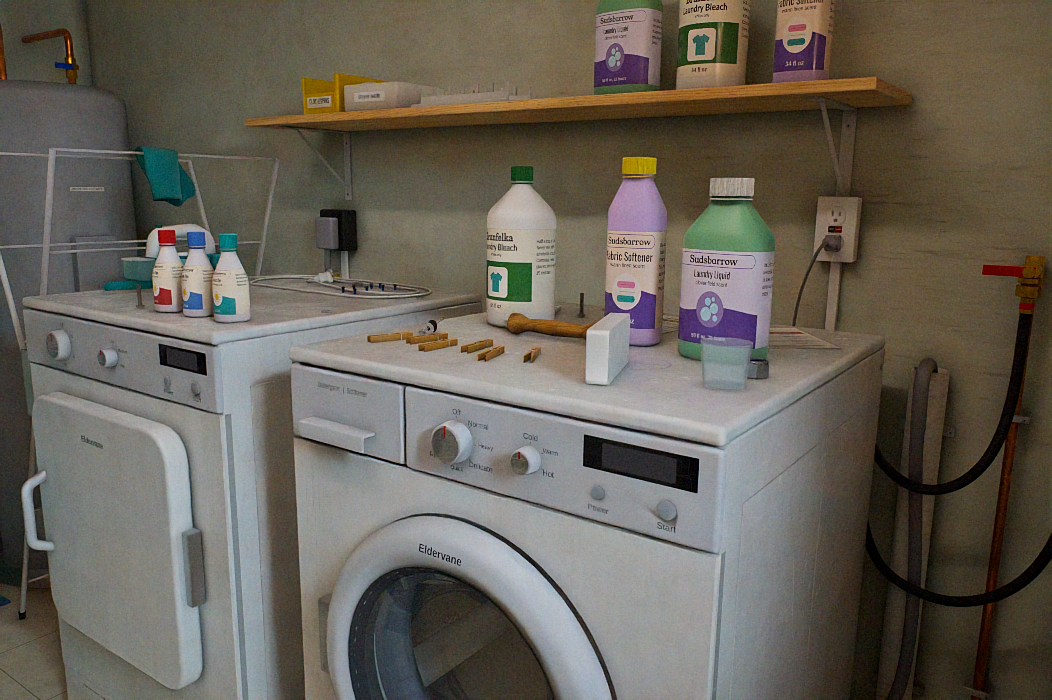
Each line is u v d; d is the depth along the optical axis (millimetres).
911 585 1398
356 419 1143
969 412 1402
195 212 2653
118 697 1736
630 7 1471
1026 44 1275
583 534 946
